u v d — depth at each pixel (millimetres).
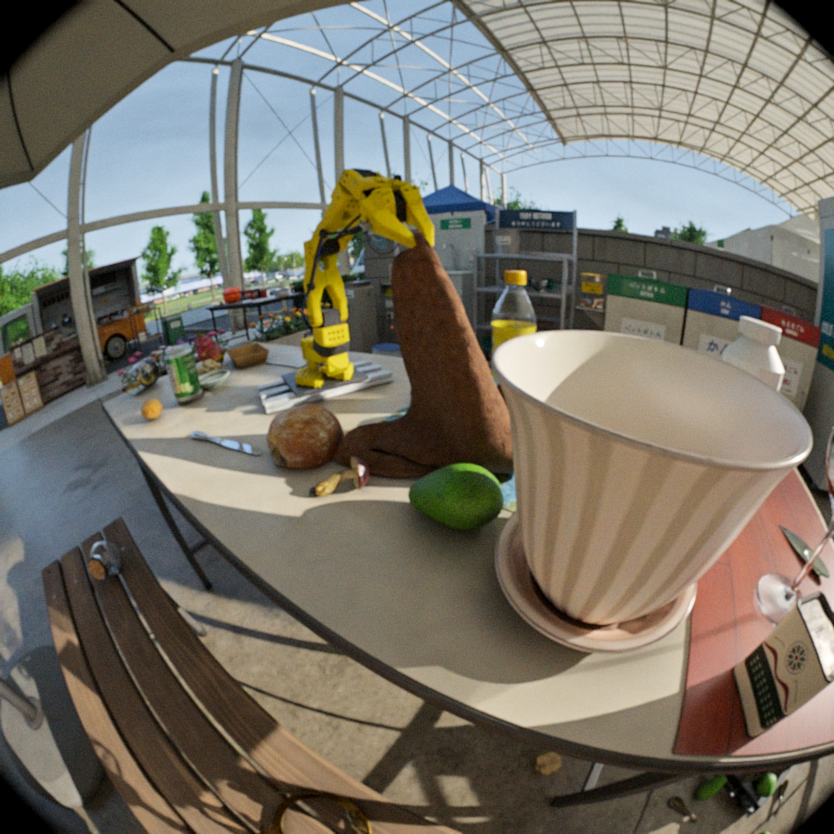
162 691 318
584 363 241
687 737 101
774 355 295
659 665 158
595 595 154
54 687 349
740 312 1241
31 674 323
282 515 324
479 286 2361
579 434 112
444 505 279
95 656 320
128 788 132
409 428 440
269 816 188
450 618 221
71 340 3481
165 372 1347
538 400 125
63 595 407
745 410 159
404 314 368
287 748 291
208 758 243
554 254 2064
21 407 2662
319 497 351
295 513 327
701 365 197
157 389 740
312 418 397
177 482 370
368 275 3290
